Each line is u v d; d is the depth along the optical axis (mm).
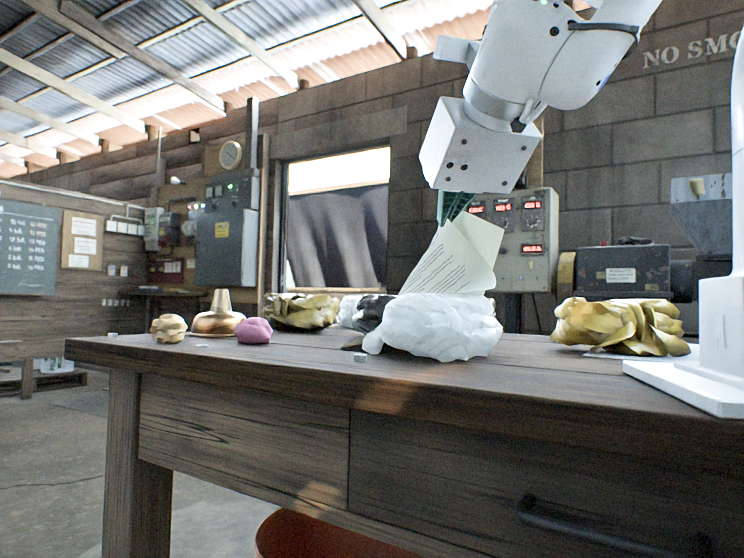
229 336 752
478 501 389
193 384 594
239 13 3267
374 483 443
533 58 426
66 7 3205
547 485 361
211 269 3932
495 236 592
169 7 3289
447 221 621
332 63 3762
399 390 384
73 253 4077
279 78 4028
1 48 3843
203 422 580
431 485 412
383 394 392
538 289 2213
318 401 428
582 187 2679
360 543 884
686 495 315
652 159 2503
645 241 2070
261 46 3642
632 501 331
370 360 504
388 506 434
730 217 1868
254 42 3481
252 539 1678
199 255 4023
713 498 307
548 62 421
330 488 474
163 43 3690
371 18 2958
